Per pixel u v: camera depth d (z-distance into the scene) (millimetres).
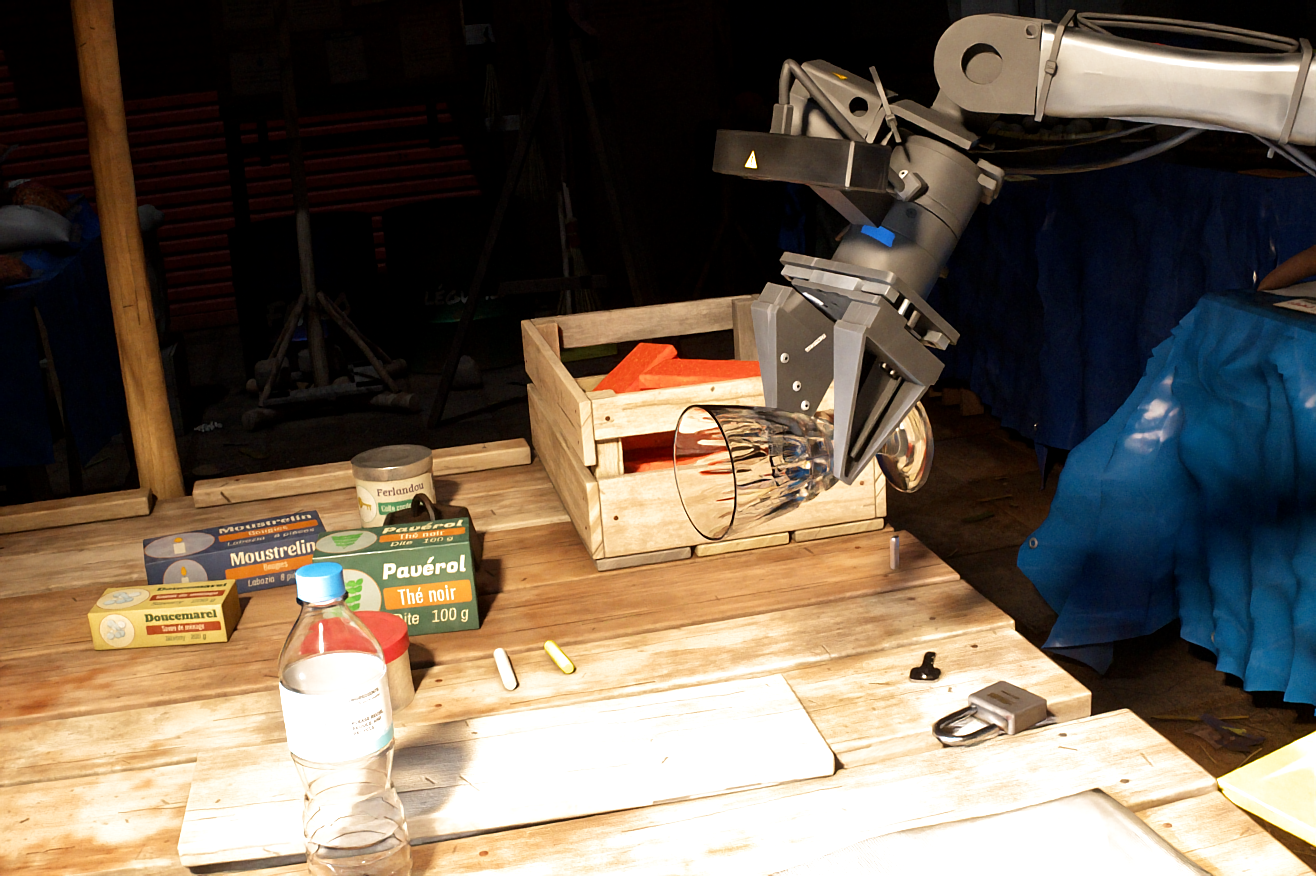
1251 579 2302
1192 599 2509
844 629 1160
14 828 915
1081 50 809
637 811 910
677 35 6886
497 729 994
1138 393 2540
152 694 1116
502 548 1394
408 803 901
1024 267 3742
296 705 779
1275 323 2227
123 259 1551
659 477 1308
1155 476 2499
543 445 1582
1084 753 935
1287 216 2724
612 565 1318
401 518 1365
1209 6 10940
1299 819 855
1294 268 2405
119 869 867
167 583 1289
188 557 1292
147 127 6482
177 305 6702
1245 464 2313
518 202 5493
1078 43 809
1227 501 2397
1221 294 2411
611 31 6803
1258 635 2299
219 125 6551
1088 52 808
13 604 1319
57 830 912
